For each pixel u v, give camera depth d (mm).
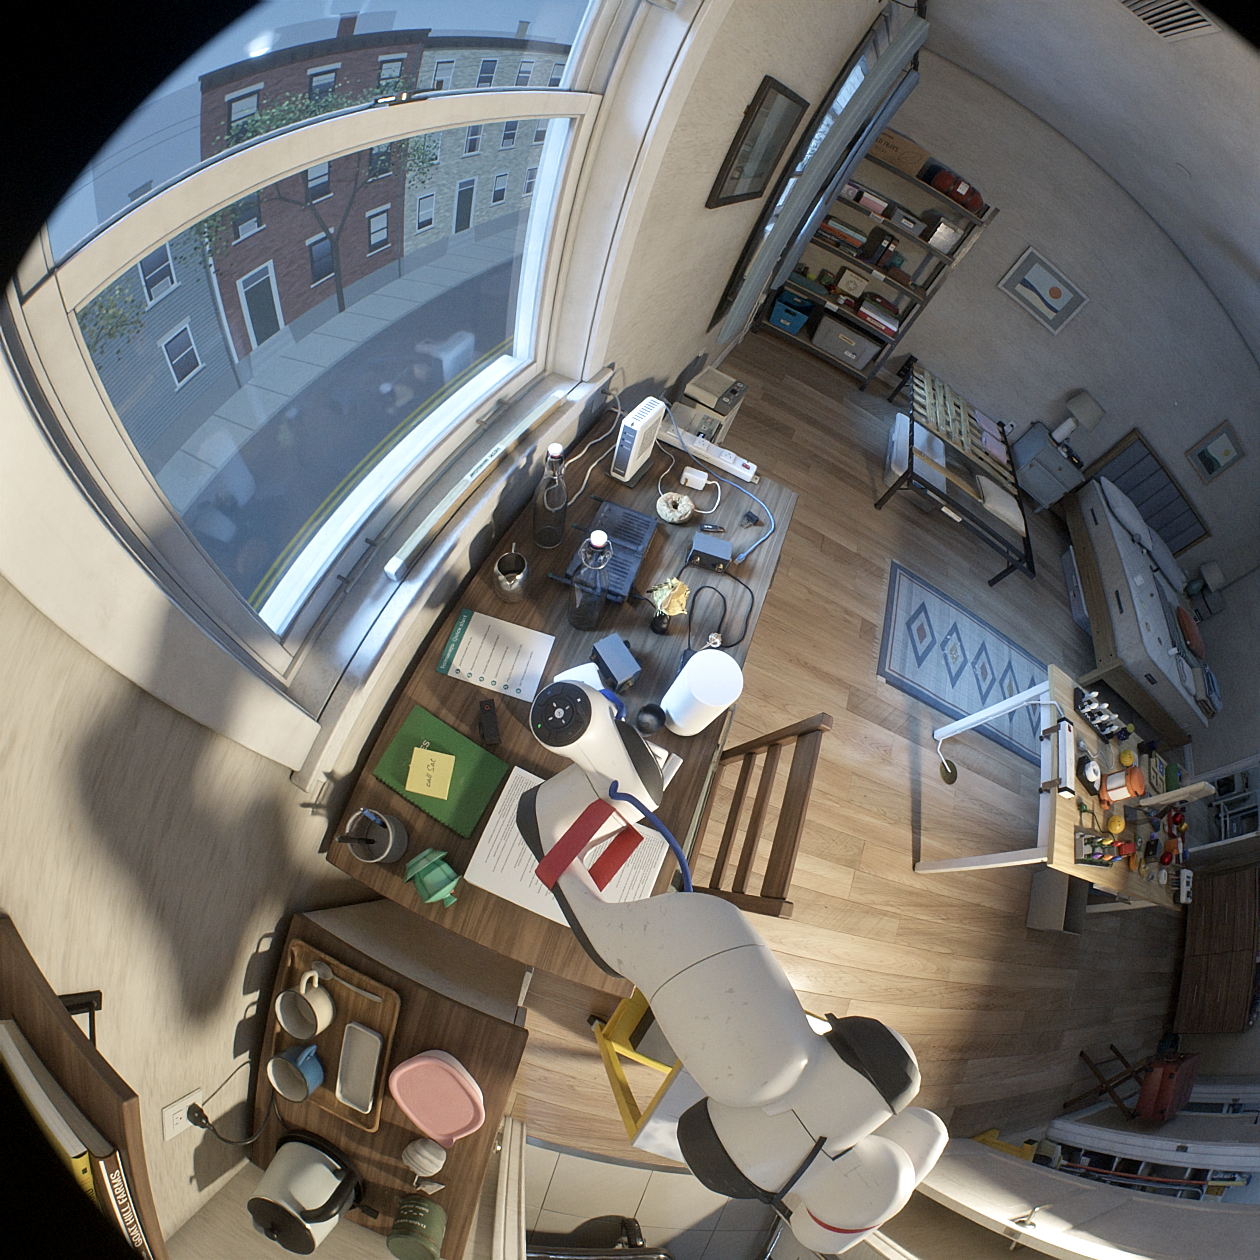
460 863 679
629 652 859
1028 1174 876
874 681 2116
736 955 311
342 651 552
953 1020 1625
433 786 687
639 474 1099
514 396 815
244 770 361
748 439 2451
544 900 683
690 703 763
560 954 683
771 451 2477
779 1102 258
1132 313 1966
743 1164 235
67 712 95
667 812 843
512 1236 450
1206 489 2740
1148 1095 1168
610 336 906
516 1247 419
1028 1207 602
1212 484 2660
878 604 2312
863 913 1685
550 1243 765
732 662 782
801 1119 253
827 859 1720
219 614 326
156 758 209
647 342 1177
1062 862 1183
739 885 887
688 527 1098
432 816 688
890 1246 616
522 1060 1092
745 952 316
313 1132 323
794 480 2445
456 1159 419
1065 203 1534
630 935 343
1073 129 895
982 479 2489
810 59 492
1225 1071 1405
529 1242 742
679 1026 277
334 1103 372
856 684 2071
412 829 666
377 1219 277
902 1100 263
